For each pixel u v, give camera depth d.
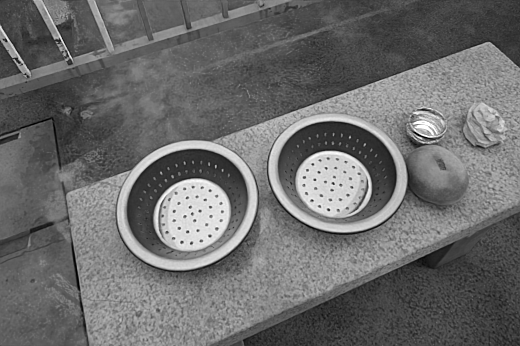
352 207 0.668
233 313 0.584
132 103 1.382
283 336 0.951
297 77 1.417
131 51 1.310
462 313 0.963
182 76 1.444
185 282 0.612
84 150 1.280
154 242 0.628
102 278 0.621
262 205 0.678
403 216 0.656
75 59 1.288
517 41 1.470
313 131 0.714
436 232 0.639
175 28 1.352
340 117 0.710
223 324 0.576
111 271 0.626
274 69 1.444
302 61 1.460
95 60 1.284
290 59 1.469
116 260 0.636
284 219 0.662
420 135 0.708
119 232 0.608
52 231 1.128
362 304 0.984
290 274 0.612
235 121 1.319
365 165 0.707
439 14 1.572
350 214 0.661
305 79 1.410
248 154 0.737
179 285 0.610
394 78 0.826
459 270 1.019
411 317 0.963
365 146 0.703
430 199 0.642
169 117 1.340
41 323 0.991
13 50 1.172
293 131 0.699
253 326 0.580
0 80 1.249
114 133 1.313
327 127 0.715
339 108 0.789
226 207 0.678
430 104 0.784
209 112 1.345
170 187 0.702
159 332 0.574
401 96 0.799
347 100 0.799
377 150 0.688
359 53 1.471
